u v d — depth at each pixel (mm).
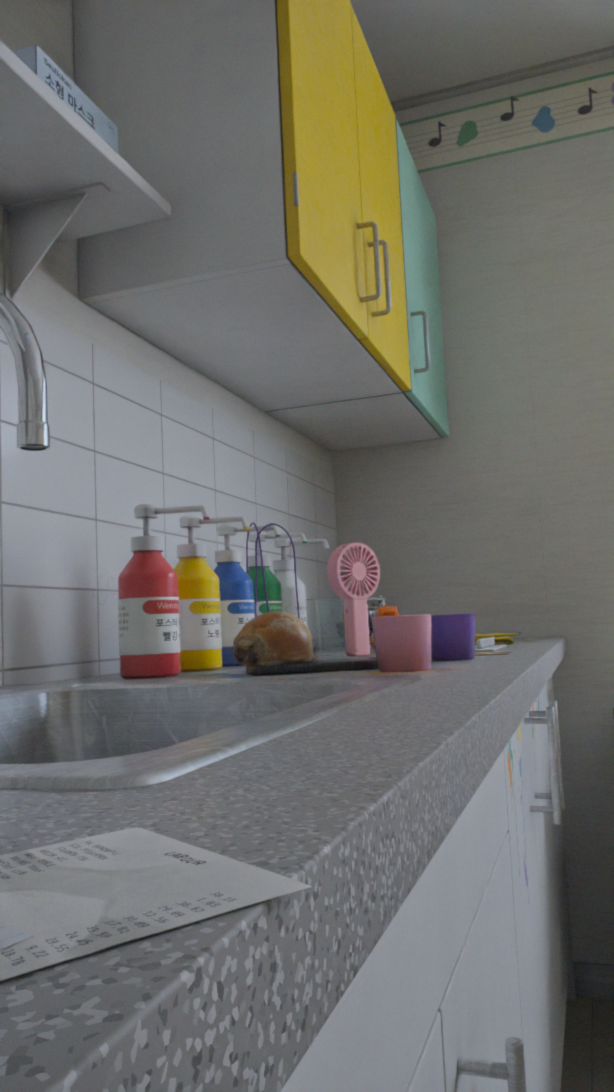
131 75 1182
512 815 977
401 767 317
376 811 255
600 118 2155
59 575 1080
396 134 1799
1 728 790
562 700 2081
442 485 2222
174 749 377
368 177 1494
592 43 2118
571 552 2100
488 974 709
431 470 2235
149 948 147
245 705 818
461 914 606
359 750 365
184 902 169
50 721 856
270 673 955
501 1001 773
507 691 646
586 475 2102
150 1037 124
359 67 1491
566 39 2099
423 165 2306
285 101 1099
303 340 1396
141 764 338
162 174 1153
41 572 1045
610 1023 1873
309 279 1155
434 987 501
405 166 1865
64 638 1080
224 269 1109
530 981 1033
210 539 1521
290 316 1285
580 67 2183
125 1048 118
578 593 2087
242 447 1698
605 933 2009
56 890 181
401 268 1730
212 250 1118
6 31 1074
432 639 1129
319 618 2093
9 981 136
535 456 2147
